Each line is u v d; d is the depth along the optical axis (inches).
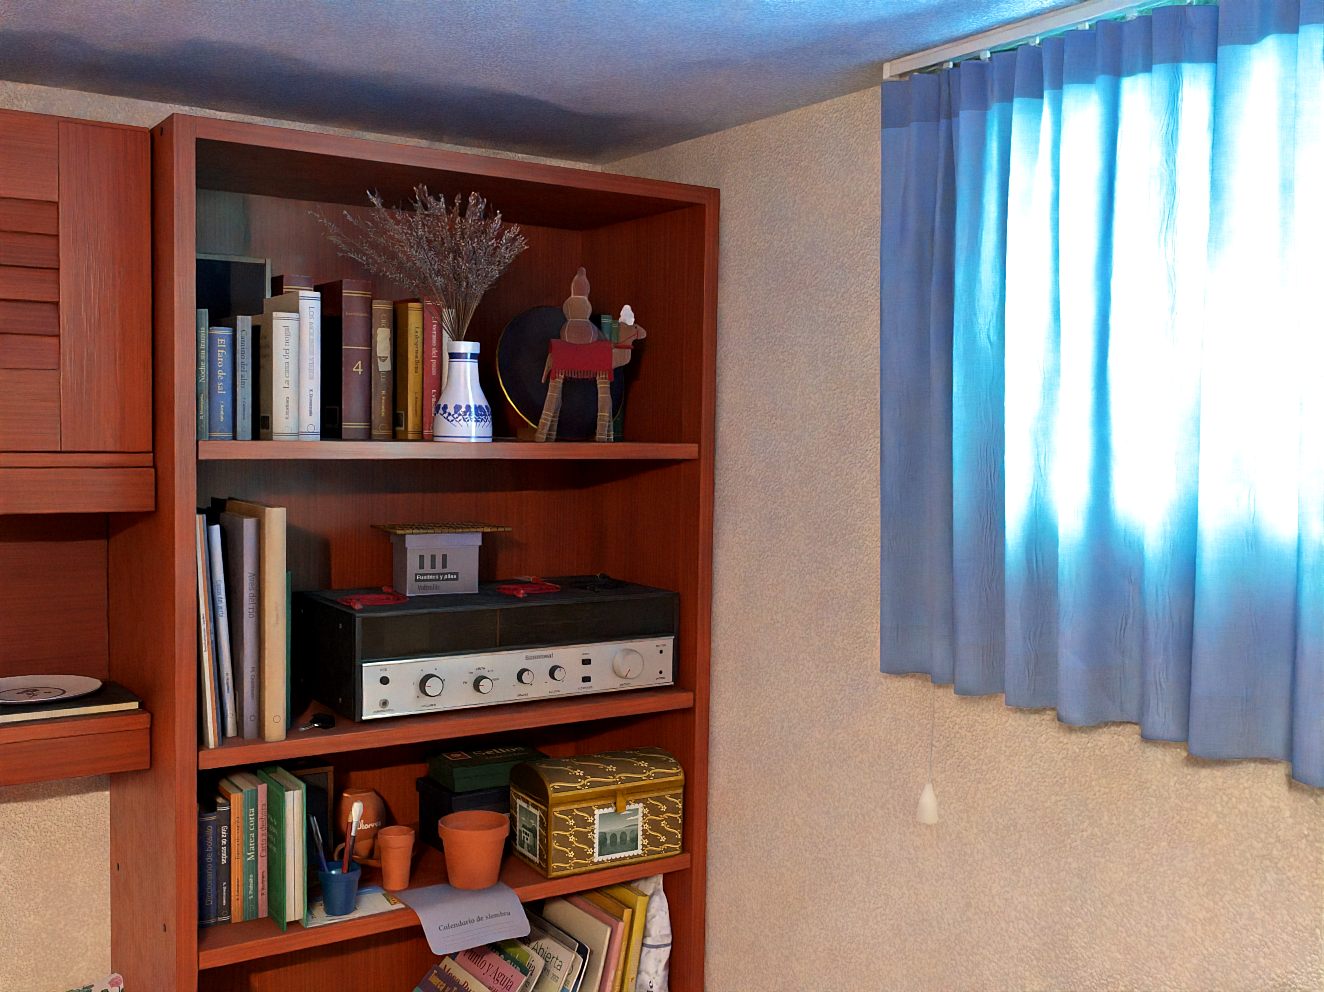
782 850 83.20
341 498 89.46
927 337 68.24
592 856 83.93
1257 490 52.74
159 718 71.65
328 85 77.05
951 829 71.22
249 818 74.68
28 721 70.10
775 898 83.87
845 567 77.87
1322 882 54.19
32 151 66.97
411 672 77.27
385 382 82.55
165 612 70.15
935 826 72.20
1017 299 61.44
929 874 72.64
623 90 76.96
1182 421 55.70
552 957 87.83
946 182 66.11
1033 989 66.76
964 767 70.36
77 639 80.81
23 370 67.35
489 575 95.95
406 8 62.26
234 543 73.29
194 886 69.91
